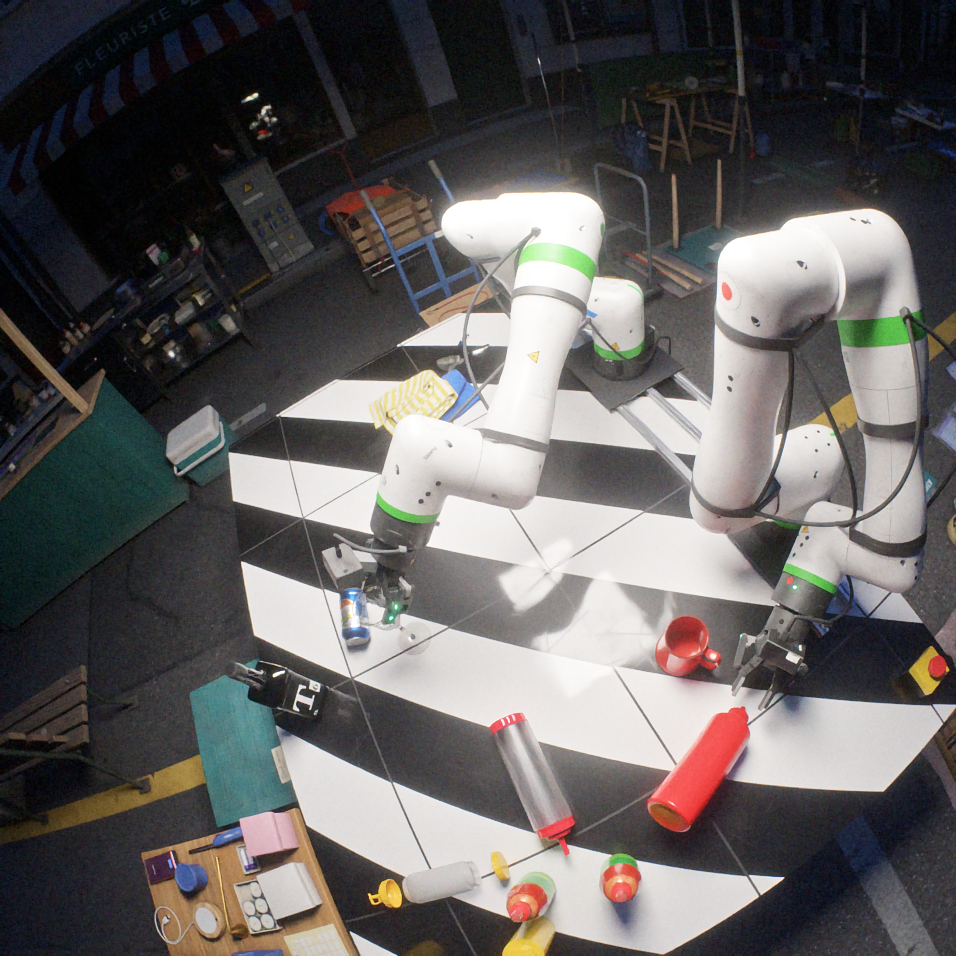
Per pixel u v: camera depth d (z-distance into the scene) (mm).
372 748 848
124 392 3122
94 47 2621
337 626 1029
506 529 1063
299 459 1382
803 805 575
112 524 2431
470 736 823
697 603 853
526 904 496
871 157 2528
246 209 3511
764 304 400
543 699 831
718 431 586
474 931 596
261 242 3827
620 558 952
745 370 476
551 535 1025
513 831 699
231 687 1198
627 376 1176
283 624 1066
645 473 1049
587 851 647
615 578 931
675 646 810
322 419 1459
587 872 624
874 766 560
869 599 735
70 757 1305
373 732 868
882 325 397
